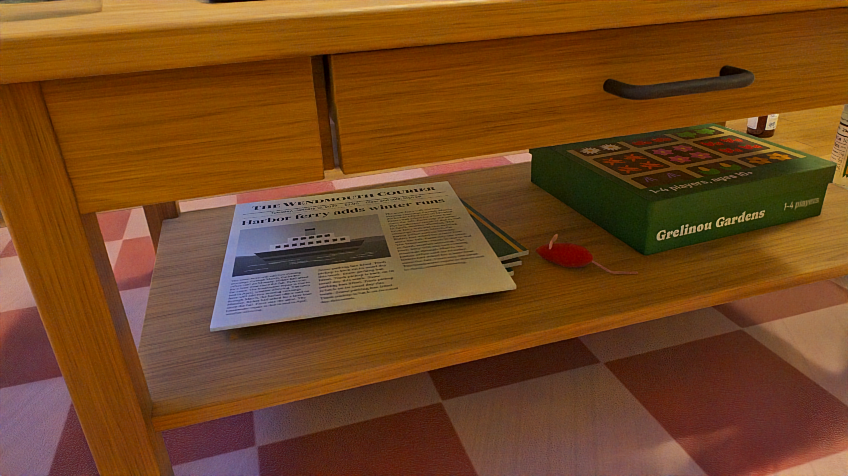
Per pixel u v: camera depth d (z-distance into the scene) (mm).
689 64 458
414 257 642
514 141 441
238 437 640
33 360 777
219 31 326
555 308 578
